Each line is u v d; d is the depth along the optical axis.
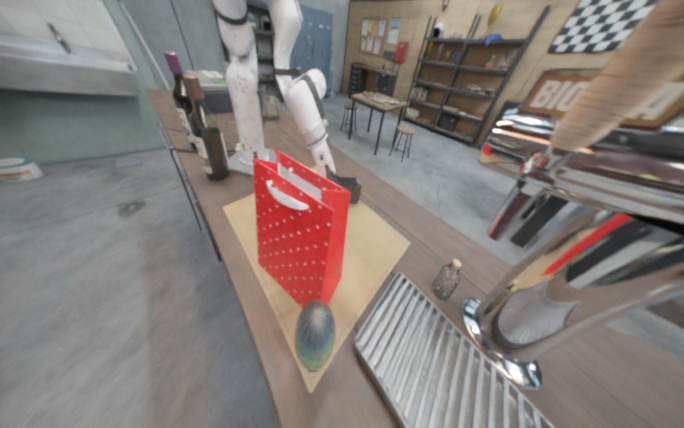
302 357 0.278
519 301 0.345
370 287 0.459
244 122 0.692
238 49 0.598
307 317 0.281
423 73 4.782
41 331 1.245
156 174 2.260
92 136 2.293
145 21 3.292
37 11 1.926
